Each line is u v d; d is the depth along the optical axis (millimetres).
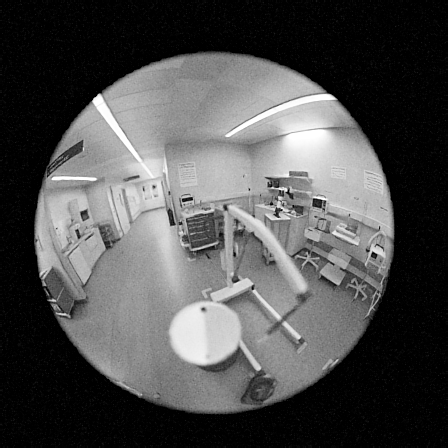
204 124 1610
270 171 2728
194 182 2857
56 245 914
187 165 2644
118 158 2106
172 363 806
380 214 658
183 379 637
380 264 506
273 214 2061
